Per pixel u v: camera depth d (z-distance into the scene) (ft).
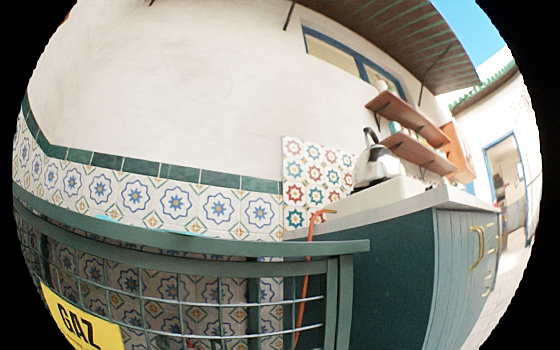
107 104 2.105
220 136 2.716
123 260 0.635
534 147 2.714
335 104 3.920
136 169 2.116
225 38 3.330
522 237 5.143
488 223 2.225
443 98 9.982
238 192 2.587
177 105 2.576
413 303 0.937
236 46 3.364
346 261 1.059
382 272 1.249
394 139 3.647
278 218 2.710
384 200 1.704
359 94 4.471
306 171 3.070
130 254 0.659
